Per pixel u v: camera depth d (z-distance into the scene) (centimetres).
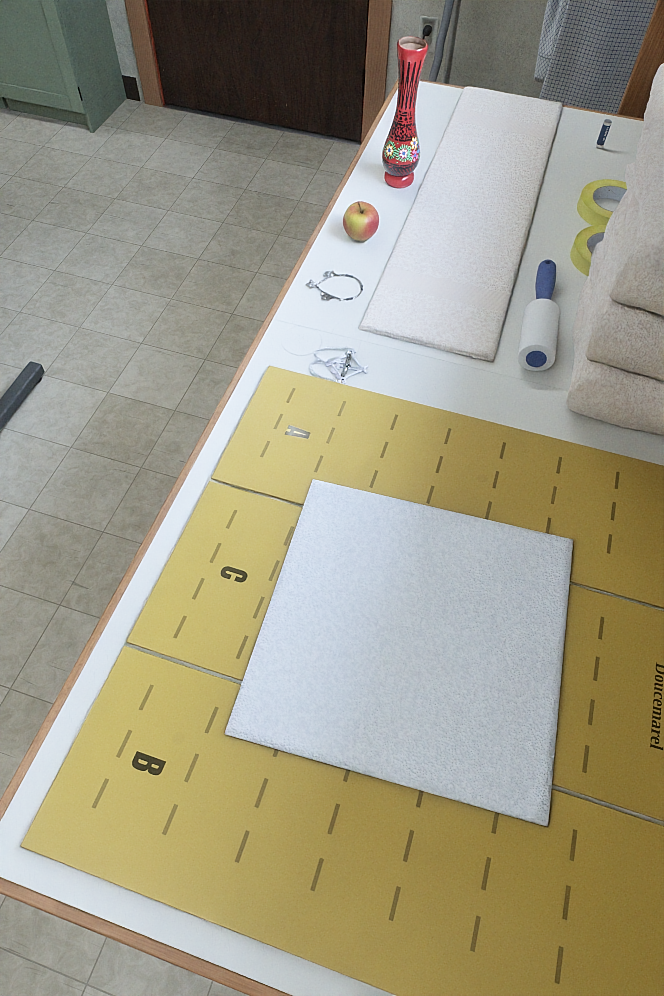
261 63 282.0
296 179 281.2
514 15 241.0
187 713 72.4
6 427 208.4
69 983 133.6
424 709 72.5
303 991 60.3
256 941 62.2
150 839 65.8
